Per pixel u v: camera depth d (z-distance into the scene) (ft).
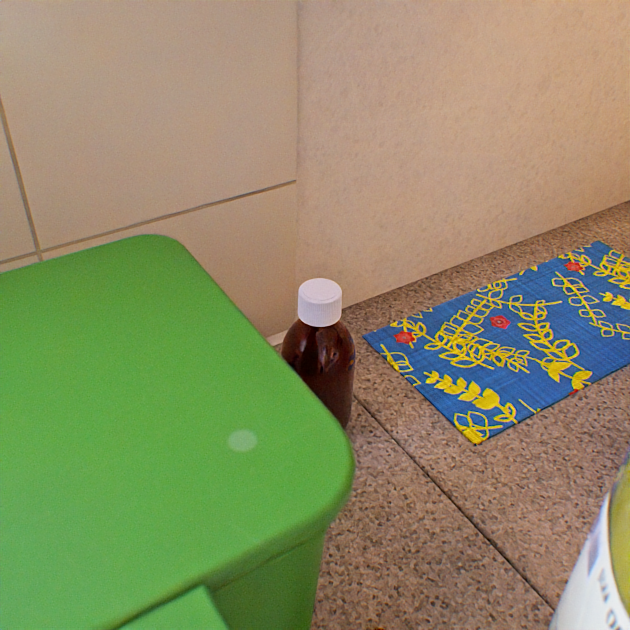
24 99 1.223
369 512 1.486
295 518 0.692
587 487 1.552
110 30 1.238
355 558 1.401
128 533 0.674
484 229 2.194
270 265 1.751
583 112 2.143
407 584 1.360
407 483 1.548
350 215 1.844
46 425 0.777
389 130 1.756
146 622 0.613
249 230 1.654
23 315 0.924
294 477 0.730
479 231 2.186
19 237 1.355
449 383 1.789
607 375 1.835
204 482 0.722
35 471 0.728
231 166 1.529
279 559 0.701
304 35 1.482
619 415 1.725
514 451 1.627
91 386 0.826
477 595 1.346
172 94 1.366
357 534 1.444
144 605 0.620
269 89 1.476
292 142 1.583
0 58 1.168
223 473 0.732
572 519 1.486
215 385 0.832
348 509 1.491
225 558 0.656
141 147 1.391
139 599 0.622
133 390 0.822
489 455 1.616
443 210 2.037
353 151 1.730
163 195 1.477
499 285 2.125
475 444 1.635
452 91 1.800
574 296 2.092
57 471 0.728
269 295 1.806
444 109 1.819
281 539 0.679
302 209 1.743
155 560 0.652
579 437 1.665
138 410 0.798
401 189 1.895
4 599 0.619
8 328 0.903
